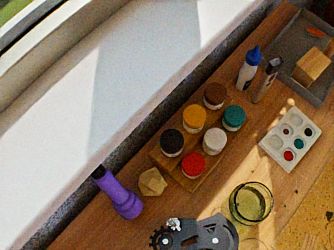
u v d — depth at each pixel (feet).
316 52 1.894
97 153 1.032
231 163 1.777
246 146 1.818
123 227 1.638
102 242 1.603
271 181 1.725
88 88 1.133
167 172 1.710
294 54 2.089
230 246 1.416
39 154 1.029
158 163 1.699
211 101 1.671
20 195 0.967
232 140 1.808
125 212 1.535
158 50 1.198
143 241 1.605
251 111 1.913
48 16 1.086
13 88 1.069
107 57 1.190
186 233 1.482
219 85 1.704
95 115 1.086
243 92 1.971
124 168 1.779
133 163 1.790
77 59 1.191
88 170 1.042
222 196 1.699
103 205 1.690
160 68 1.162
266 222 1.627
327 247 1.533
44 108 1.103
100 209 1.681
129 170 1.773
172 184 1.735
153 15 1.279
